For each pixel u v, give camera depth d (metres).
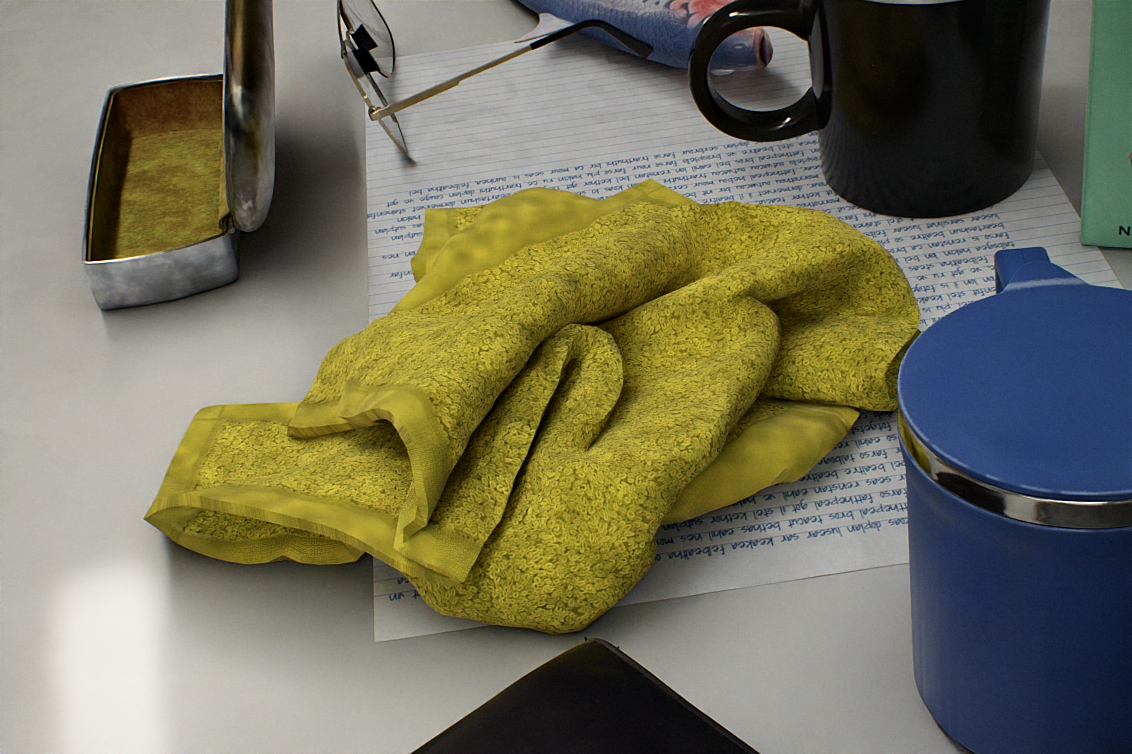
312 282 0.747
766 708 0.537
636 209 0.720
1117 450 0.450
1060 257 0.702
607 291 0.616
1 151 0.867
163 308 0.744
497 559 0.559
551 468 0.568
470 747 0.515
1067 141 0.769
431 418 0.553
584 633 0.570
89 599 0.608
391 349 0.597
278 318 0.729
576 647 0.546
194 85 0.850
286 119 0.861
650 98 0.838
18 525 0.643
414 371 0.571
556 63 0.876
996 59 0.694
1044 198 0.736
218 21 0.956
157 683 0.573
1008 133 0.718
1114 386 0.469
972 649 0.487
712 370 0.606
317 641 0.580
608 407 0.590
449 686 0.558
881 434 0.630
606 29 0.786
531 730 0.517
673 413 0.588
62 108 0.896
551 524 0.559
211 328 0.728
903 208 0.732
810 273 0.630
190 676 0.574
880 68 0.698
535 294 0.594
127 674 0.578
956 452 0.457
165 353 0.718
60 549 0.630
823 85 0.726
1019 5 0.686
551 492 0.565
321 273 0.751
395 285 0.738
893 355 0.624
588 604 0.557
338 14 0.843
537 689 0.530
